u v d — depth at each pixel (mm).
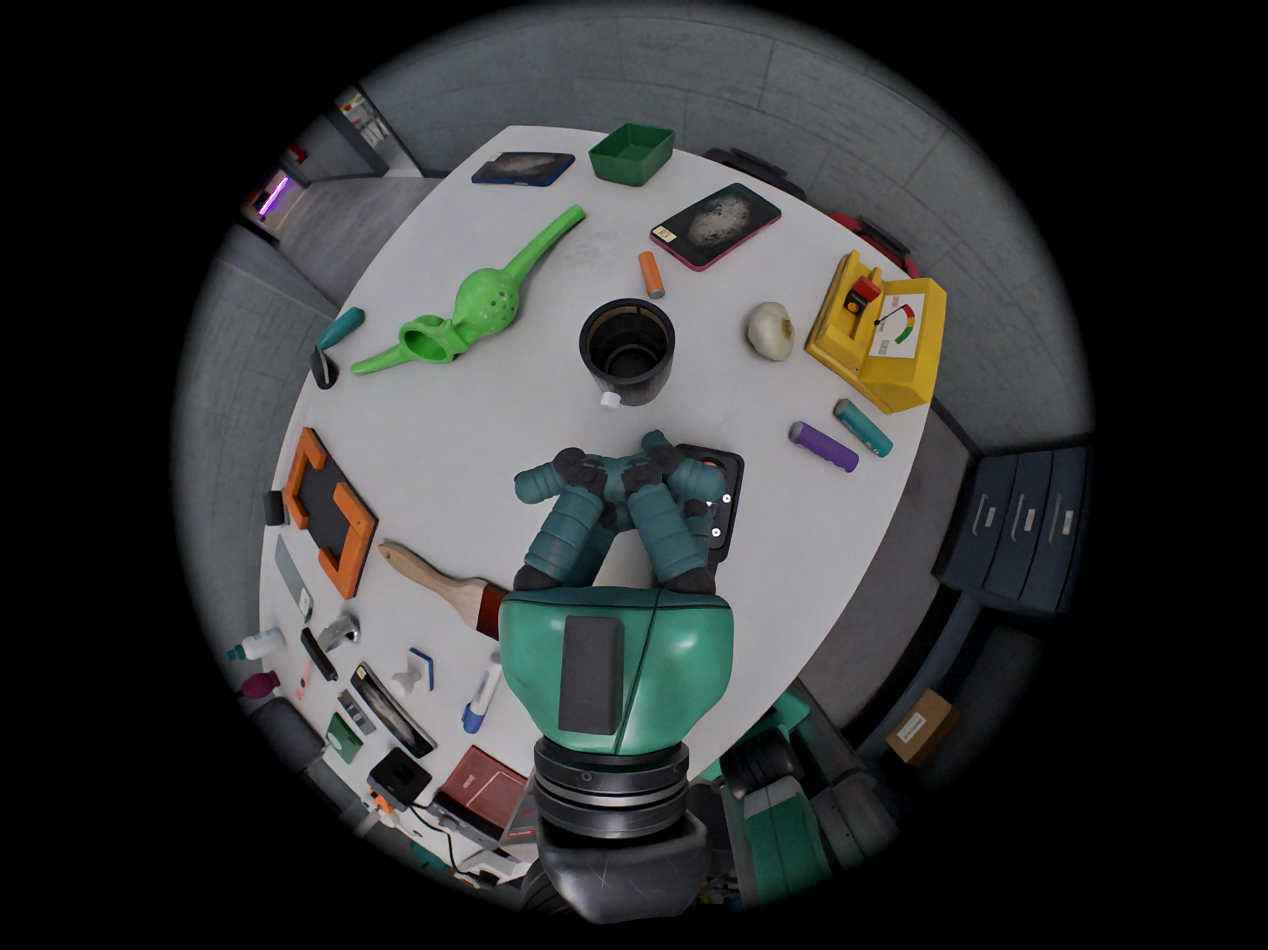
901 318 195
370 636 243
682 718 75
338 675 242
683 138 642
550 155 270
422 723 230
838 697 913
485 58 415
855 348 198
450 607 239
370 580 248
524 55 412
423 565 235
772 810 204
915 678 701
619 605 89
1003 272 326
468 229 275
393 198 1353
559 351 251
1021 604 398
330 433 268
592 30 308
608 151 250
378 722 233
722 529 195
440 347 253
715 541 195
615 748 65
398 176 1391
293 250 1510
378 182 1425
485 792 212
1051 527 360
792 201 251
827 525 223
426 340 245
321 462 252
